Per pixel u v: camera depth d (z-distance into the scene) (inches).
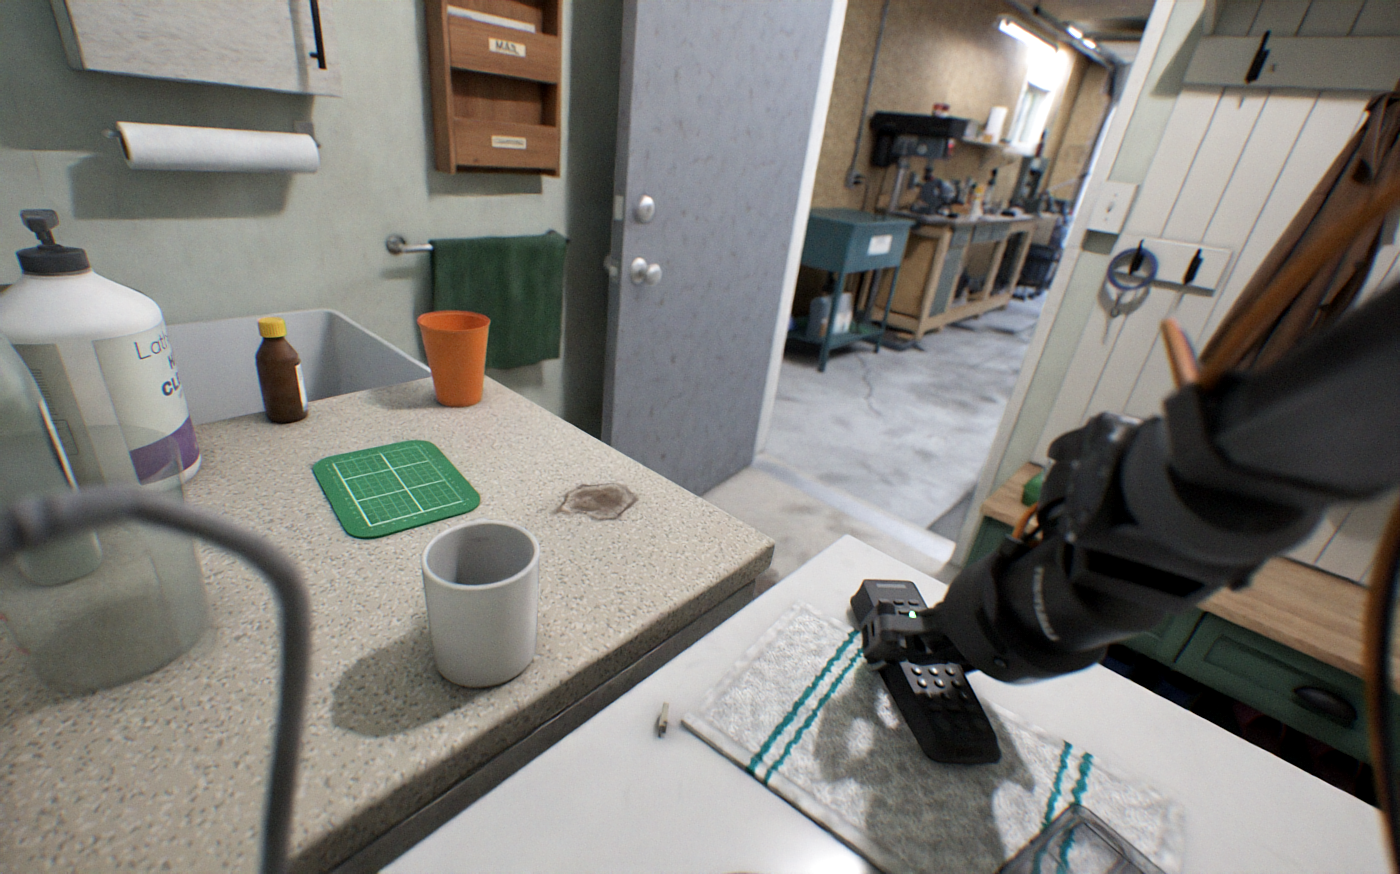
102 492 5.40
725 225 77.20
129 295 22.72
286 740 6.81
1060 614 12.11
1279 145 56.14
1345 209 50.82
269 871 7.07
